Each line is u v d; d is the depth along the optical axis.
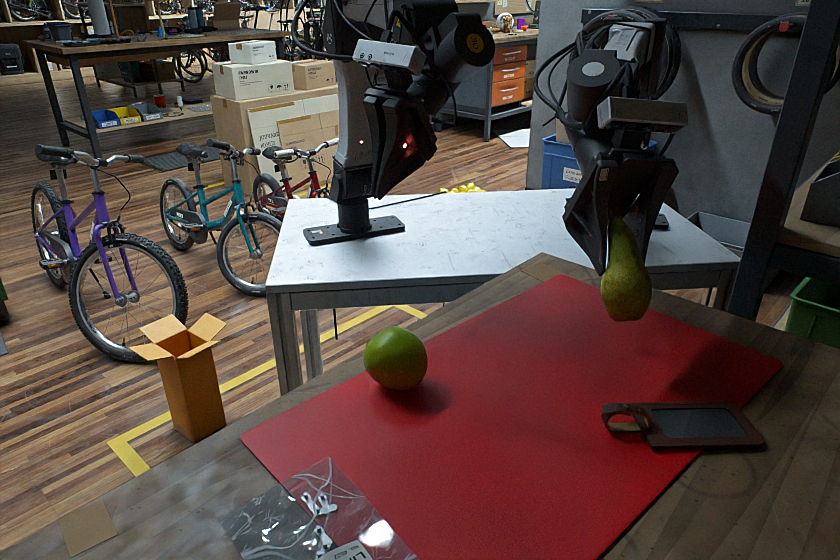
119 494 0.527
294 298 1.017
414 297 1.041
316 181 3.035
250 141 3.817
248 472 0.550
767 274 0.952
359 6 0.894
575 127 0.685
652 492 0.524
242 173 3.948
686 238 1.171
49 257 2.839
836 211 0.918
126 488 0.534
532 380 0.670
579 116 0.672
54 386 2.132
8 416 1.987
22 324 2.514
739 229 3.017
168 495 0.526
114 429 1.928
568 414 0.618
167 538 0.486
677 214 1.290
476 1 5.359
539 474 0.543
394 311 2.603
